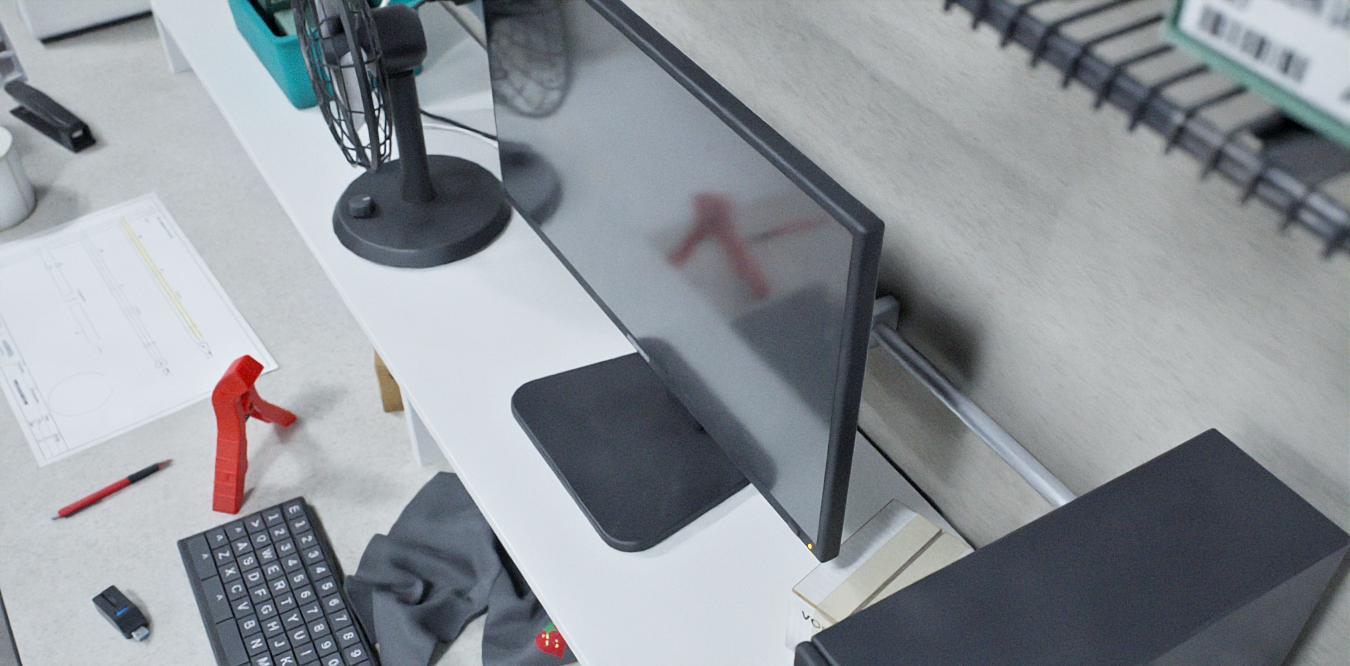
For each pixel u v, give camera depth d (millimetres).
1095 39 367
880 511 1072
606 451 1211
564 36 1040
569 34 1029
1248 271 772
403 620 1279
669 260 1023
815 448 923
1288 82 334
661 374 1128
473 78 1703
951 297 1043
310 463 1474
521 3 1092
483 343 1338
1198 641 691
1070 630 682
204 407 1539
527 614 1305
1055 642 677
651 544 1141
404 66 1329
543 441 1220
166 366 1589
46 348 1615
